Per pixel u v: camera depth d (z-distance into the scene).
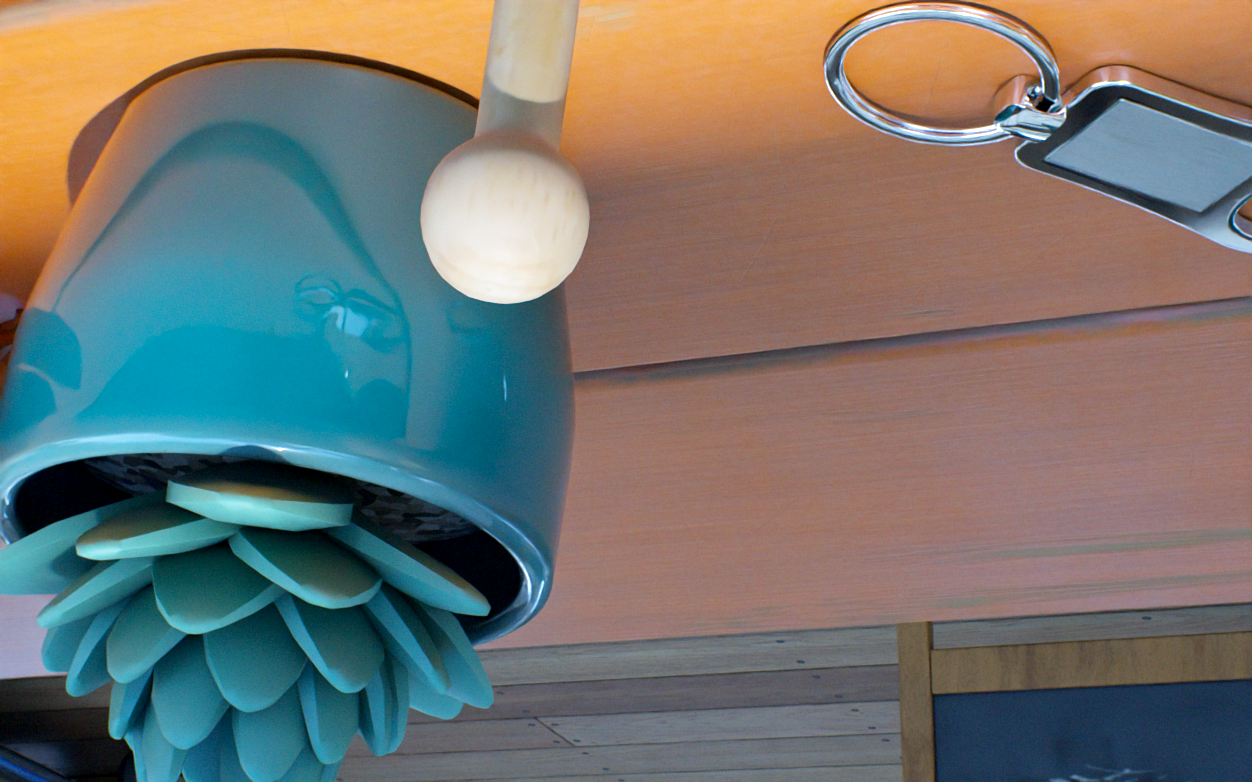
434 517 0.377
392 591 0.348
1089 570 0.507
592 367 0.445
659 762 3.899
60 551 0.347
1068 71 0.345
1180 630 3.164
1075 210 0.379
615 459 0.481
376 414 0.330
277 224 0.339
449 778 4.098
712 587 0.537
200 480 0.329
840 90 0.351
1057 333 0.417
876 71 0.350
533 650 3.484
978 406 0.443
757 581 0.531
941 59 0.346
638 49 0.351
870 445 0.463
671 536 0.513
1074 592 0.519
